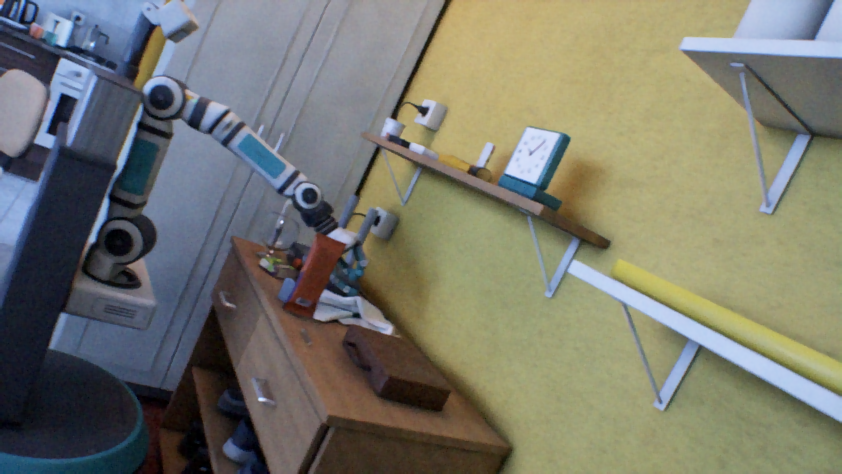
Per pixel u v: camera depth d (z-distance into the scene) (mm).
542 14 1565
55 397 1439
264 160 1373
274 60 1858
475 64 1769
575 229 1080
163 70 1746
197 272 1972
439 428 1081
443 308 1506
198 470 1650
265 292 1382
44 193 1145
